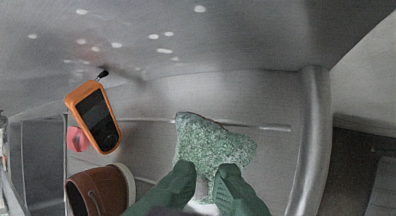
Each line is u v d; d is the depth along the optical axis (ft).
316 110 0.216
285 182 0.337
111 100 0.894
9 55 0.424
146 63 0.522
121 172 0.768
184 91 0.590
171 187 0.320
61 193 3.204
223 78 0.474
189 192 0.354
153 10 0.244
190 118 0.538
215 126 0.474
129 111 0.804
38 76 0.678
